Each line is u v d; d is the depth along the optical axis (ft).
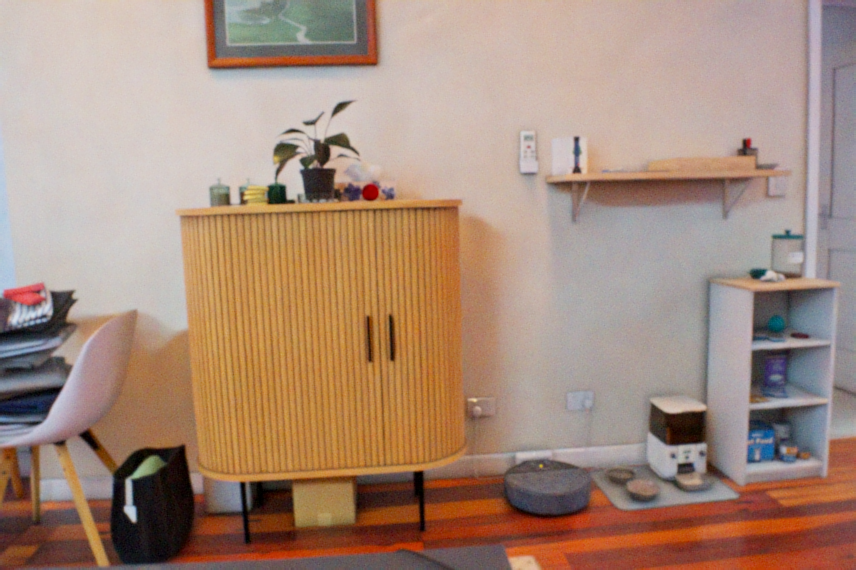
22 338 6.313
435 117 8.013
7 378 6.152
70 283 7.841
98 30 7.523
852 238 11.173
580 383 8.600
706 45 8.217
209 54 7.591
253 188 6.717
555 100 8.124
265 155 7.879
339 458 6.899
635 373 8.656
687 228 8.483
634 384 8.673
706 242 8.531
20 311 6.357
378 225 6.618
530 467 8.094
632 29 8.106
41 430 5.986
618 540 6.784
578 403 8.599
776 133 8.444
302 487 7.269
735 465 8.043
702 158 7.549
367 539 7.010
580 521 7.237
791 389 8.379
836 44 11.997
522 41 7.999
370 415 6.848
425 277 6.758
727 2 8.175
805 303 8.279
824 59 11.579
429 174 8.090
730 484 7.982
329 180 7.038
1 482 6.363
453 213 6.983
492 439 8.579
